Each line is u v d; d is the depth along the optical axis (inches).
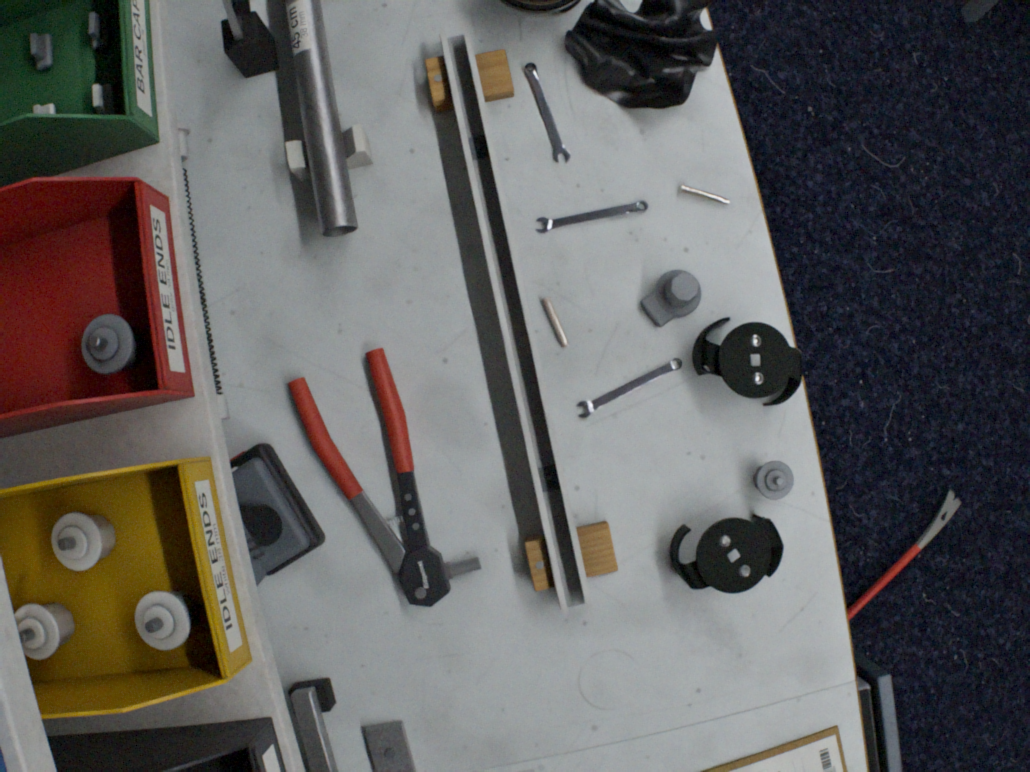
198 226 34.27
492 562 33.75
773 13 70.95
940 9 71.10
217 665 20.61
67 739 20.48
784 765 33.24
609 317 34.16
